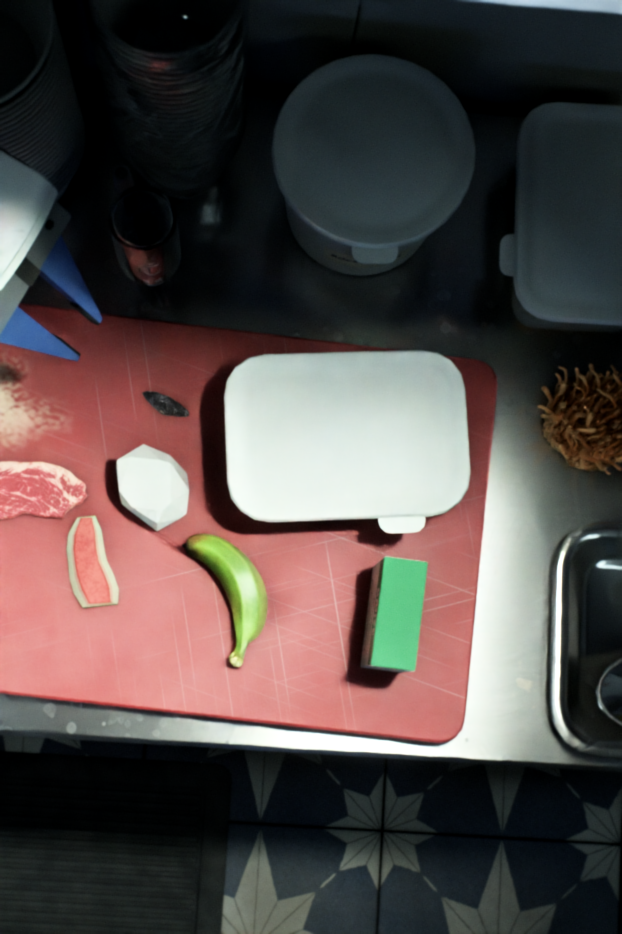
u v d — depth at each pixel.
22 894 1.746
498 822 1.795
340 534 1.064
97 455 1.063
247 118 1.134
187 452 1.067
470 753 1.066
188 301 1.108
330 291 1.115
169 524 1.058
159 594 1.050
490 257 1.127
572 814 1.802
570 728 1.053
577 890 1.788
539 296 1.047
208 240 1.116
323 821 1.784
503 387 1.111
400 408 1.005
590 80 1.098
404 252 1.061
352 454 0.998
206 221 1.119
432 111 1.011
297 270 1.116
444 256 1.125
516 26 1.018
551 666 1.061
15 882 1.748
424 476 0.999
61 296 1.103
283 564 1.058
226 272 1.113
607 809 1.805
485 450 1.080
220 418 1.073
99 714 1.055
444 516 1.070
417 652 1.053
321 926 1.764
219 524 1.060
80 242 1.111
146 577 1.051
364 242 0.993
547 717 1.073
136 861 1.761
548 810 1.801
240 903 1.763
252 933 1.758
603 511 1.100
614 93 1.119
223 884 1.764
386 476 0.997
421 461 1.000
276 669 1.046
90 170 1.120
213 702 1.040
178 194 1.121
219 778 1.782
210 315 1.107
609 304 1.049
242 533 1.060
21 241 0.688
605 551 1.087
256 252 1.117
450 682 1.051
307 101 1.008
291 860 1.774
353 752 1.062
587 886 1.789
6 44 0.932
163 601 1.049
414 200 1.000
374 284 1.118
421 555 1.065
